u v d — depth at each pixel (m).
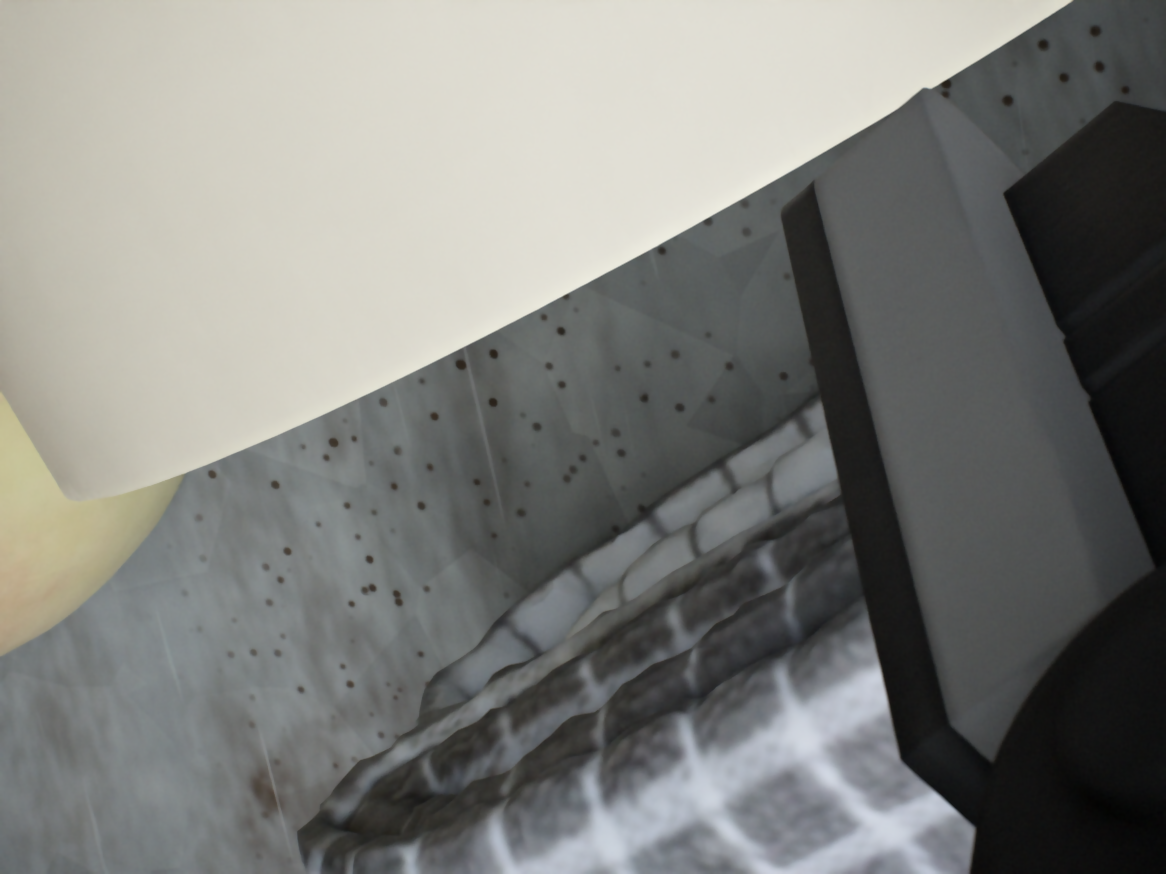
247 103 0.167
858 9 0.163
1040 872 0.058
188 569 0.329
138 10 0.168
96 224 0.177
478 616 0.315
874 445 0.079
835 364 0.085
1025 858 0.059
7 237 0.184
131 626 0.335
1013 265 0.086
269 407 0.175
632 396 0.297
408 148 0.165
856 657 0.212
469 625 0.316
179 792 0.342
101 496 0.195
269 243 0.170
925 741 0.067
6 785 0.353
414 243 0.167
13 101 0.176
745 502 0.265
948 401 0.078
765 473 0.283
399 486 0.313
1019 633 0.067
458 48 0.163
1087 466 0.074
